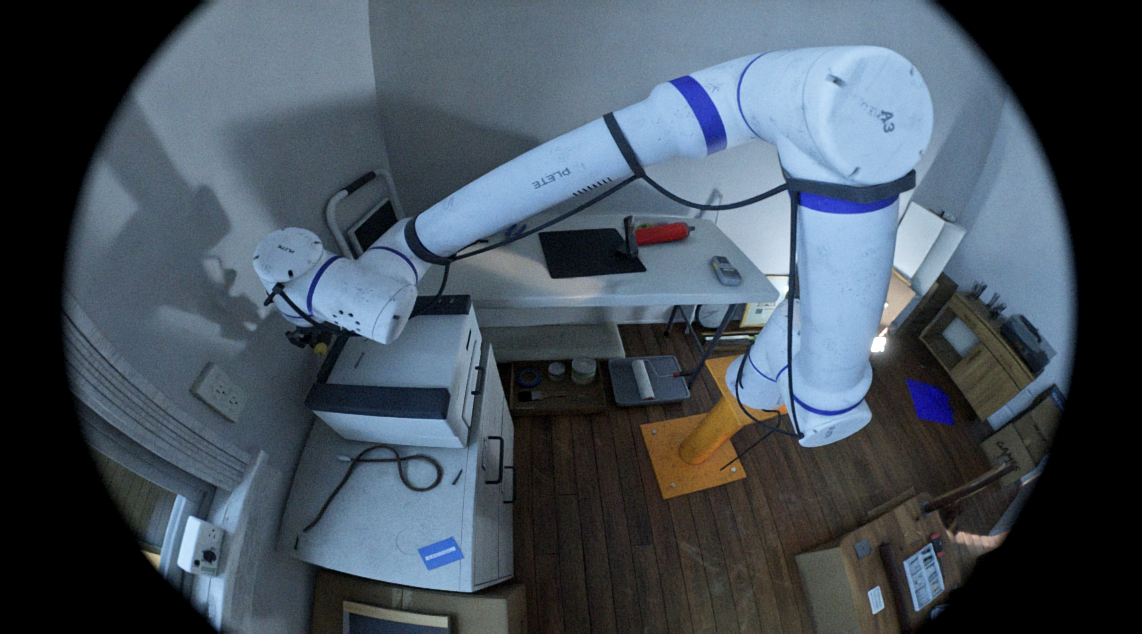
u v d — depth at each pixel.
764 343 0.676
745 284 0.946
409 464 0.586
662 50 0.855
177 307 0.303
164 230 0.263
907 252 1.345
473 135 1.068
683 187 1.279
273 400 0.530
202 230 0.348
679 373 1.450
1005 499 0.552
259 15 0.266
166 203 0.256
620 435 1.282
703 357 1.294
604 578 0.804
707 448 1.027
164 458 0.228
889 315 1.488
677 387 1.425
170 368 0.278
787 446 1.188
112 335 0.171
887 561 0.434
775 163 1.183
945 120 0.844
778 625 0.562
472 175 1.189
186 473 0.274
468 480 0.572
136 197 0.193
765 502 0.992
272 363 0.545
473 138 1.077
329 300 0.343
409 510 0.504
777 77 0.176
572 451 1.220
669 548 0.885
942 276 1.542
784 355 0.599
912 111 0.118
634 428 1.308
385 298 0.367
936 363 1.507
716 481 1.081
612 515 1.002
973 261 1.259
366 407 0.501
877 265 0.233
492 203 0.382
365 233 0.912
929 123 0.118
